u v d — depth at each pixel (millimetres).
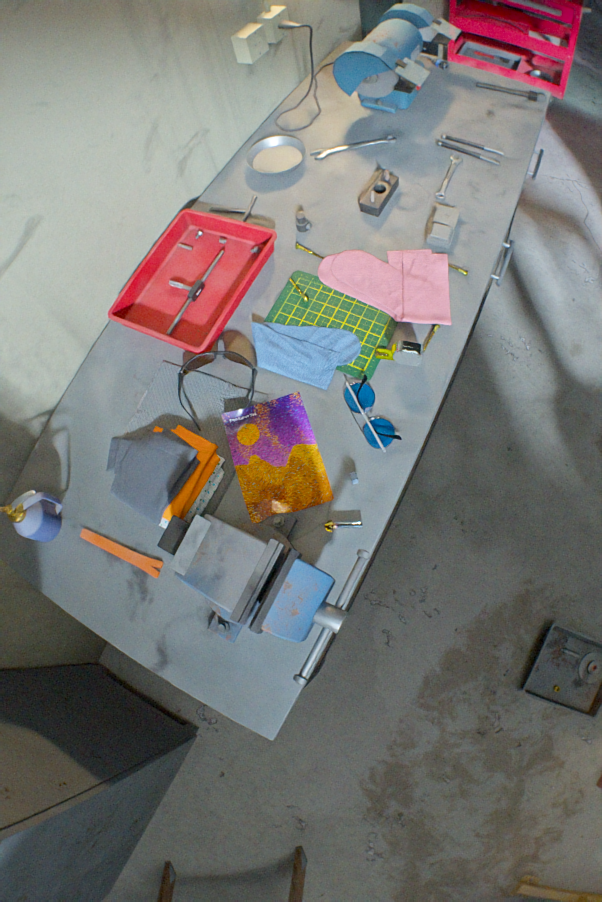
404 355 908
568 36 1975
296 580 689
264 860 1378
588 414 1728
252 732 1545
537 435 1733
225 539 740
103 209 918
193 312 1038
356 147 1142
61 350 994
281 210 1104
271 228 1089
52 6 528
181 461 896
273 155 1156
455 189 1068
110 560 902
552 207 2040
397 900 1263
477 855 1287
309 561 858
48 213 794
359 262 1024
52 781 785
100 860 1032
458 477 1727
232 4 875
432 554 1660
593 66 2425
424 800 1394
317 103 1221
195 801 1479
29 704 1049
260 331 986
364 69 1004
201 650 832
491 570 1615
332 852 1365
